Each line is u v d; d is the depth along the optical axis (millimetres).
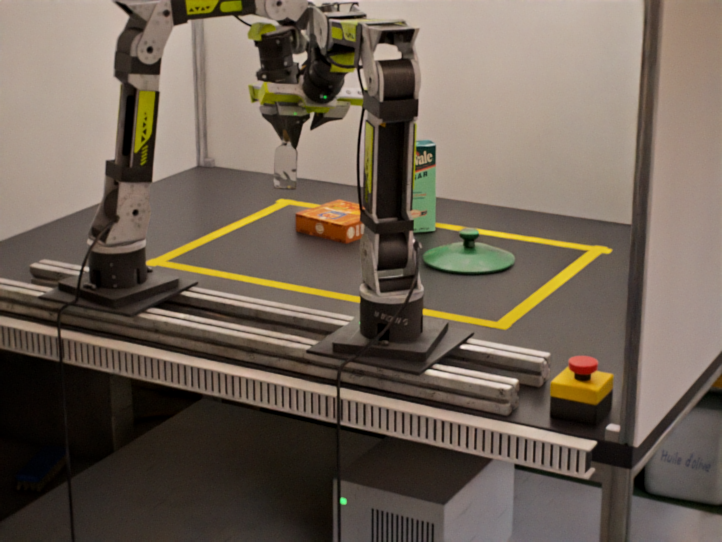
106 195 2454
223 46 3343
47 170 2987
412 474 2739
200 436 3389
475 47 3049
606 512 2064
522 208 3098
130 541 2925
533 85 3011
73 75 3014
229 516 3023
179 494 3116
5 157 2873
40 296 2447
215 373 2278
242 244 2870
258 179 3330
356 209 2965
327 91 2424
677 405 2175
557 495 3109
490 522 2833
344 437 3382
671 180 1957
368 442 3357
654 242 1931
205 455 3294
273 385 2232
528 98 3024
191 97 3388
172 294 2458
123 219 2417
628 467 2017
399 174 2206
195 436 3389
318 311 2393
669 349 2070
